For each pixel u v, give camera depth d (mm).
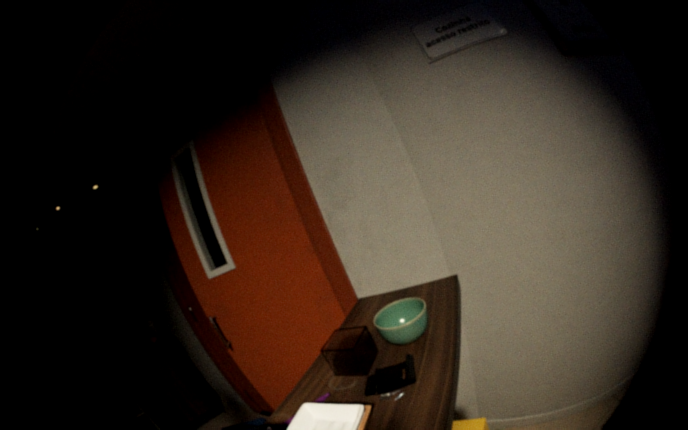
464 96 535
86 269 1143
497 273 631
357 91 679
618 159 310
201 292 936
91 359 794
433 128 614
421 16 494
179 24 718
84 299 1047
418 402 307
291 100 757
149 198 1367
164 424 972
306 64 705
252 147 867
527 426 639
